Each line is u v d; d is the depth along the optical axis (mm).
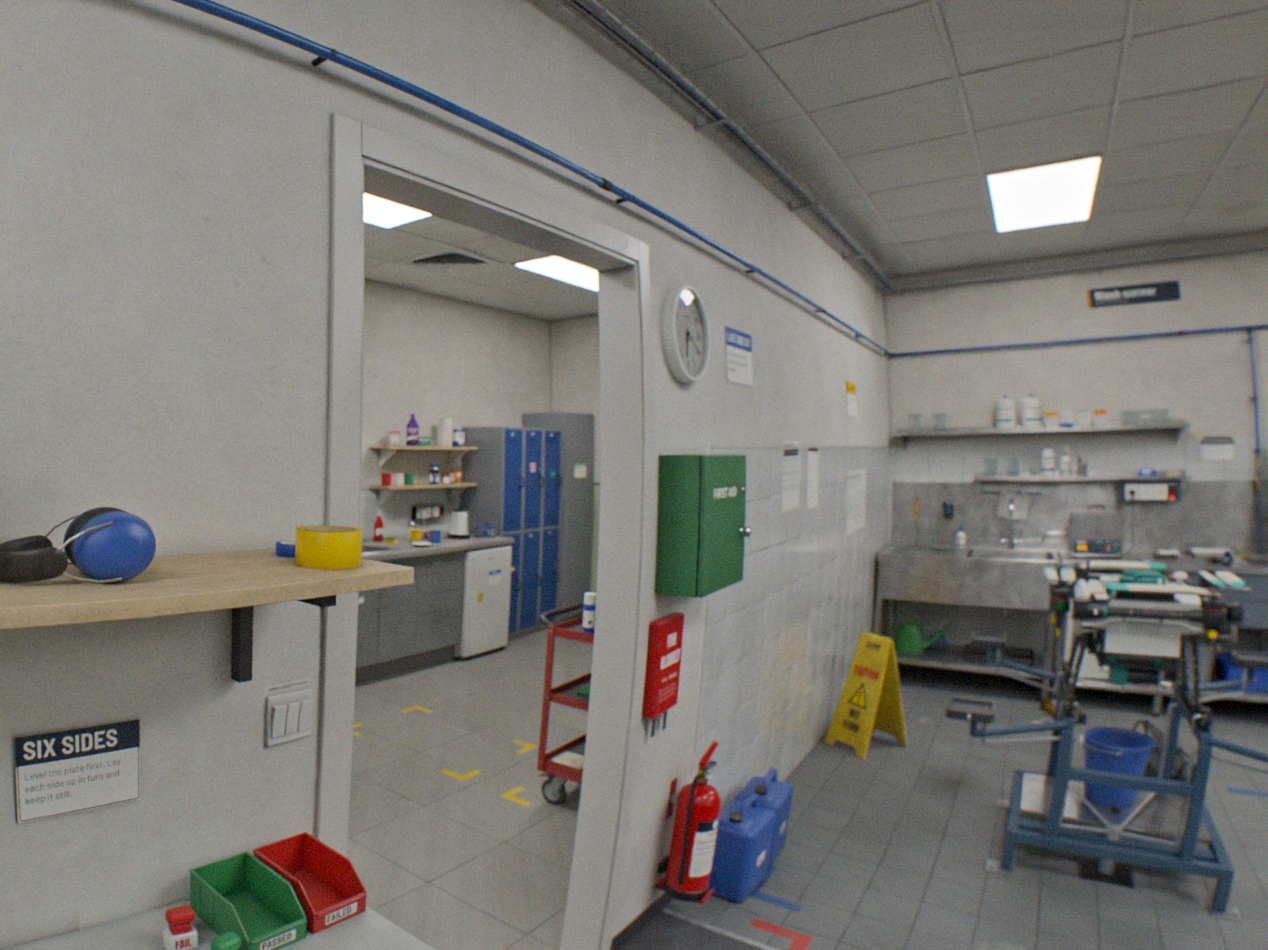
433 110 1482
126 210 1061
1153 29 1357
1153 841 1411
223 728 1104
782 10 1800
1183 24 1285
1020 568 3287
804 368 3029
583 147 1847
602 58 1974
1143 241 3033
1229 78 1420
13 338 953
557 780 2931
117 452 1033
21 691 924
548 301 6303
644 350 1948
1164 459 2951
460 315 6382
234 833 1101
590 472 6648
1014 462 3772
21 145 969
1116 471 3192
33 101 981
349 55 1349
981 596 3463
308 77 1284
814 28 1854
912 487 4353
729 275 2450
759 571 2540
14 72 965
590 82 1911
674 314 2018
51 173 995
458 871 2445
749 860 2007
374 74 1311
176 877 1032
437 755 3587
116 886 973
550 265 5008
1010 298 3843
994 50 1719
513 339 6830
